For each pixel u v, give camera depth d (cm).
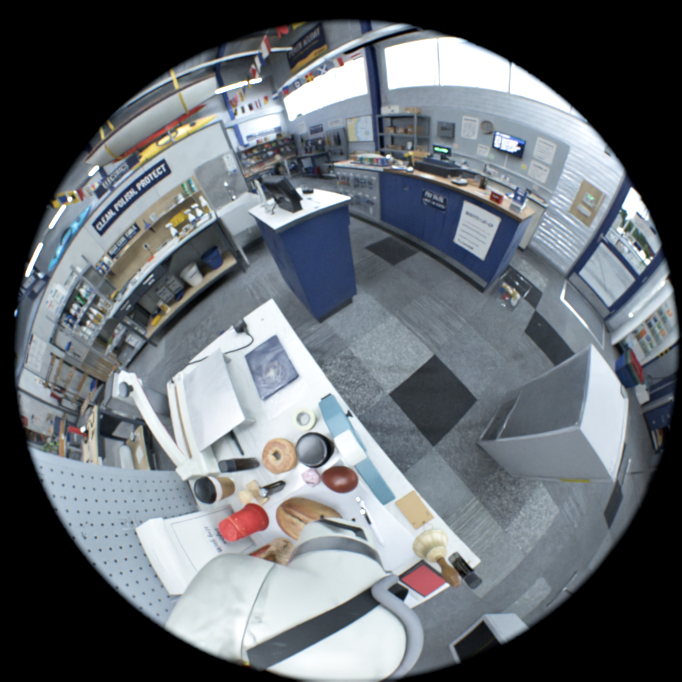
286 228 83.4
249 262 235.8
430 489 95.9
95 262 85.5
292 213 87.1
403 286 174.8
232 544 22.2
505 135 88.0
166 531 12.7
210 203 166.2
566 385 48.4
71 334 75.6
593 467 22.7
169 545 10.9
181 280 214.0
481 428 108.0
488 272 138.4
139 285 127.2
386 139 247.7
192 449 34.0
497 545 61.2
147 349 195.0
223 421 36.8
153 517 17.0
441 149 103.3
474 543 68.1
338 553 7.9
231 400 39.1
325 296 143.1
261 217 93.6
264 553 19.8
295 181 479.3
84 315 100.8
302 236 93.7
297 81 132.1
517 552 50.8
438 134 163.7
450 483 95.2
